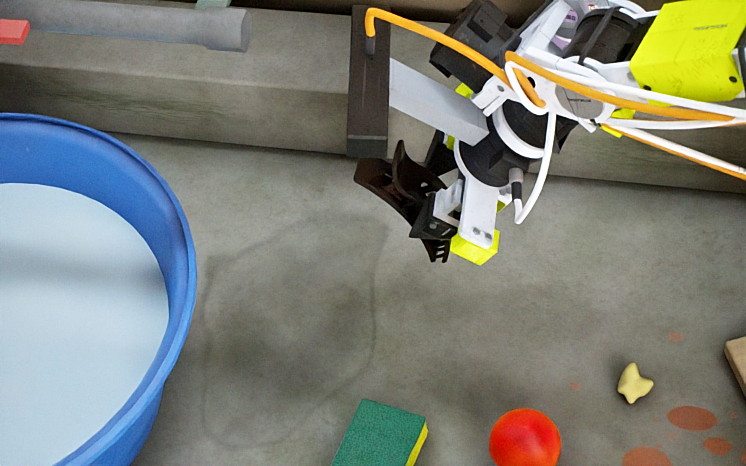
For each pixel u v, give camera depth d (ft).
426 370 4.191
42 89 4.765
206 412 4.174
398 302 4.344
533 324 4.252
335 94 4.493
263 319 4.352
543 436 3.846
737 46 3.142
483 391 4.131
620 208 4.480
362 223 4.537
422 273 4.400
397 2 4.691
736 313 4.211
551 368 4.156
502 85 3.530
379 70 3.612
